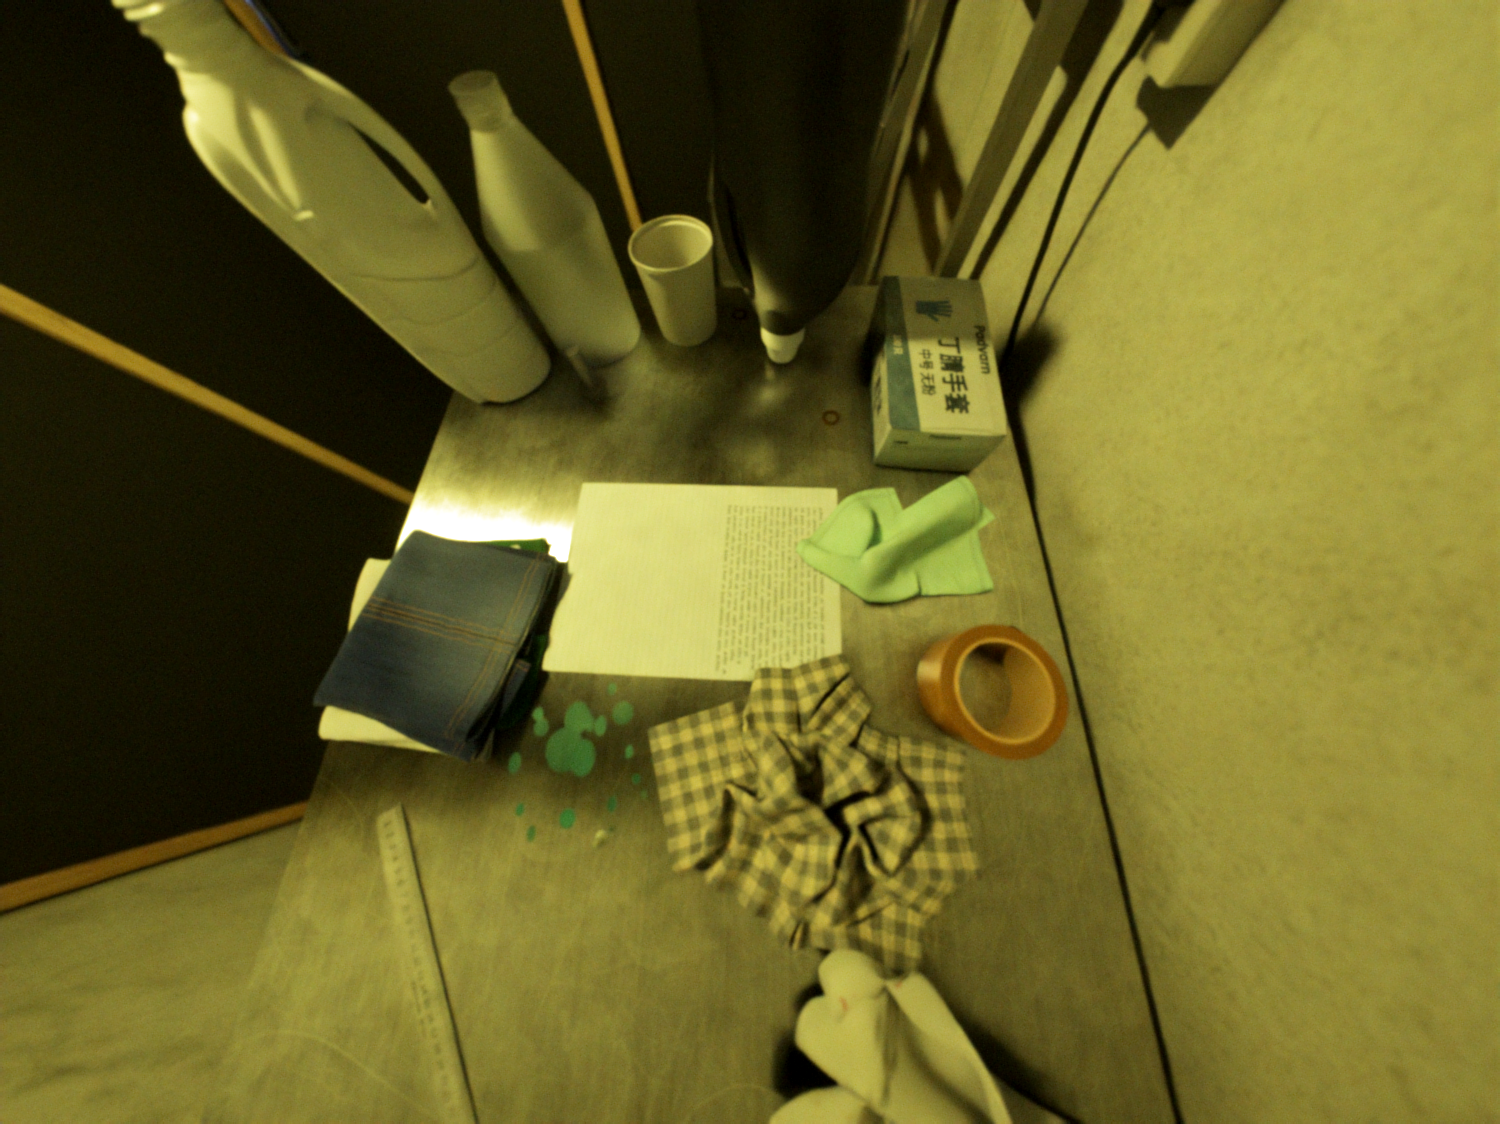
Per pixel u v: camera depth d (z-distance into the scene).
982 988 0.256
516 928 0.273
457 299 0.330
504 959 0.267
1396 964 0.171
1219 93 0.243
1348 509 0.189
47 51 0.668
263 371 0.986
